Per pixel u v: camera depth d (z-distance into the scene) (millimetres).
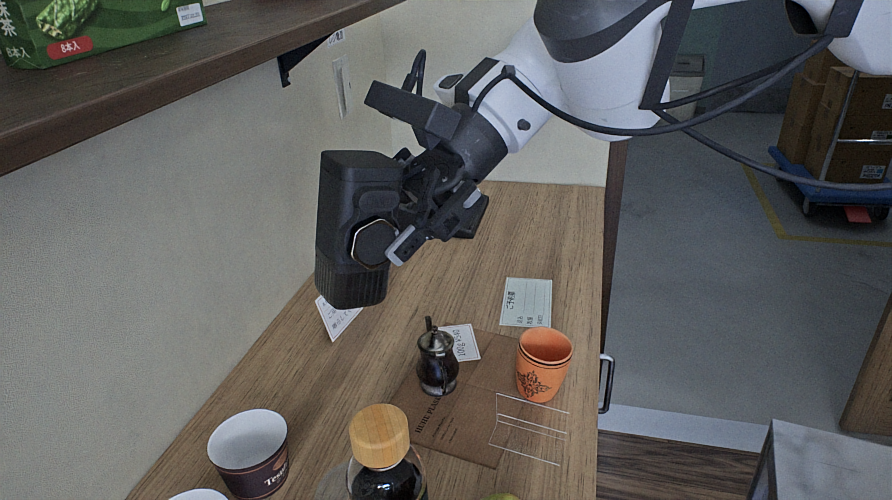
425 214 544
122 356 687
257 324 970
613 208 1475
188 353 803
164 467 744
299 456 750
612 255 1541
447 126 502
